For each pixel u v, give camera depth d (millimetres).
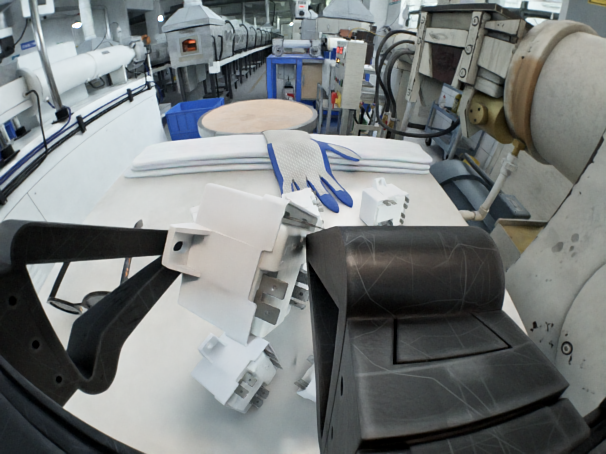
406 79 1007
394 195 279
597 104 150
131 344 182
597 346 115
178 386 162
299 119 712
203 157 370
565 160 262
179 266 76
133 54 1058
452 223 322
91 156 807
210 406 155
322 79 2026
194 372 138
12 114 401
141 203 331
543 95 251
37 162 502
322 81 2036
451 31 425
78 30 3742
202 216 83
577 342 143
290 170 373
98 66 789
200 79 2684
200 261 81
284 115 739
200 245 81
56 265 233
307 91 2228
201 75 2692
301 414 156
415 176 411
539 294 217
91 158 809
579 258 160
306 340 202
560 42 183
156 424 136
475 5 308
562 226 186
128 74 2362
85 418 121
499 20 271
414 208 342
